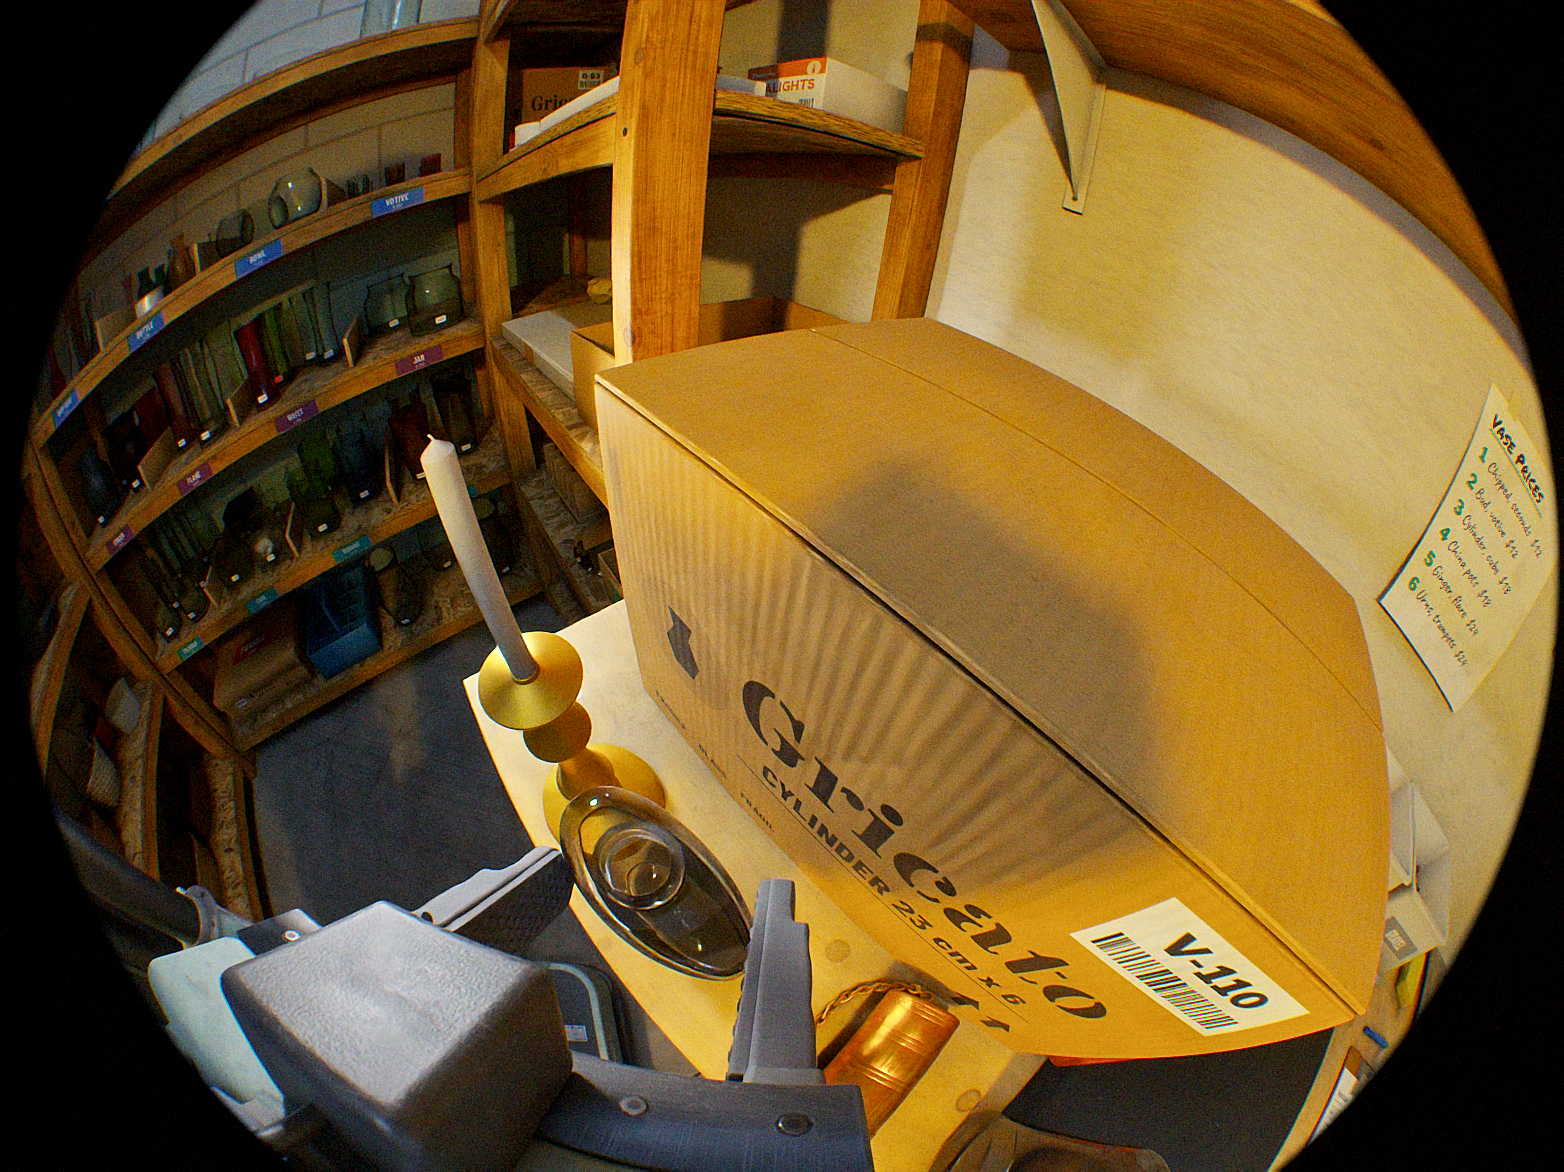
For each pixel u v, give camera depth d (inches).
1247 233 8.61
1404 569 6.94
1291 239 7.17
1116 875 3.39
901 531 5.26
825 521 5.24
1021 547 5.32
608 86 10.05
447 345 33.07
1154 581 5.19
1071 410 9.28
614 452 8.36
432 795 38.62
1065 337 17.14
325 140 17.41
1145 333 14.21
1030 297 17.47
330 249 26.45
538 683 7.16
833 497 5.58
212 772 24.10
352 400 38.71
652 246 11.68
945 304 20.92
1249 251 8.94
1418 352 4.17
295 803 31.32
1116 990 3.73
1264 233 8.01
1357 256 4.98
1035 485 6.45
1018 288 17.69
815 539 5.07
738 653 7.70
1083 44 7.42
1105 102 9.70
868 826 6.90
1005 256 17.33
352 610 43.95
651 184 10.29
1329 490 9.79
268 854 25.12
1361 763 2.88
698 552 7.27
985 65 12.03
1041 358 18.50
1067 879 3.95
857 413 7.32
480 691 6.97
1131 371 15.46
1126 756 3.36
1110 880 3.47
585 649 15.25
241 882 18.03
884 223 20.96
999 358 11.22
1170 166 9.53
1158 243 11.84
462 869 34.00
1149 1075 5.18
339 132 18.05
